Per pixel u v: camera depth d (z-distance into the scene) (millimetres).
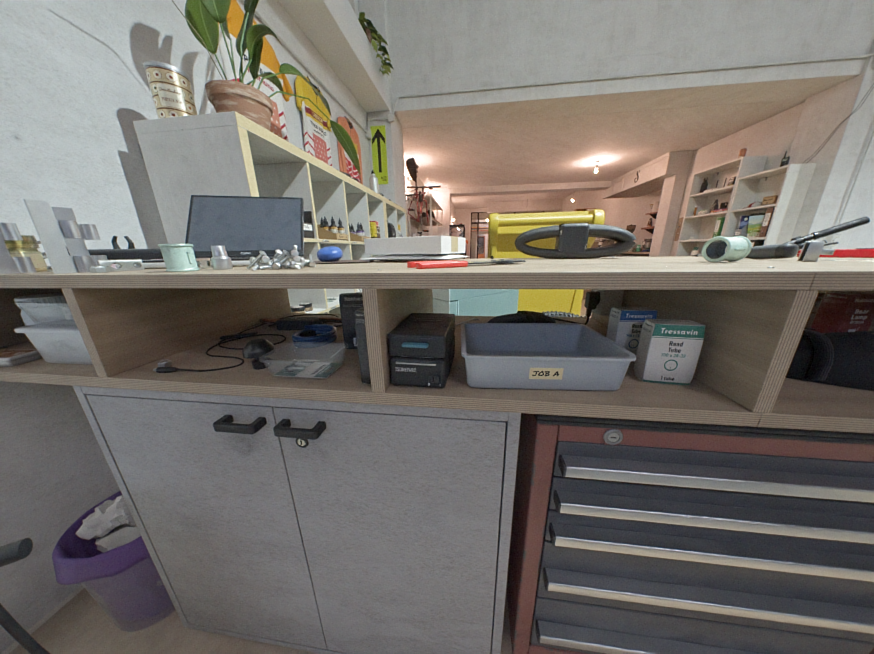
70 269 470
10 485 719
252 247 777
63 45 794
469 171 5487
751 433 379
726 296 395
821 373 416
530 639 582
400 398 417
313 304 1400
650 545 437
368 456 465
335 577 574
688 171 4565
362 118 2910
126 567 670
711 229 4079
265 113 1076
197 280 403
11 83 706
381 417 438
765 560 414
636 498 438
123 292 505
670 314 506
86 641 729
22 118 725
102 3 875
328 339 624
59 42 787
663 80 2683
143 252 740
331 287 379
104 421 526
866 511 396
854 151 2627
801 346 431
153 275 411
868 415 343
